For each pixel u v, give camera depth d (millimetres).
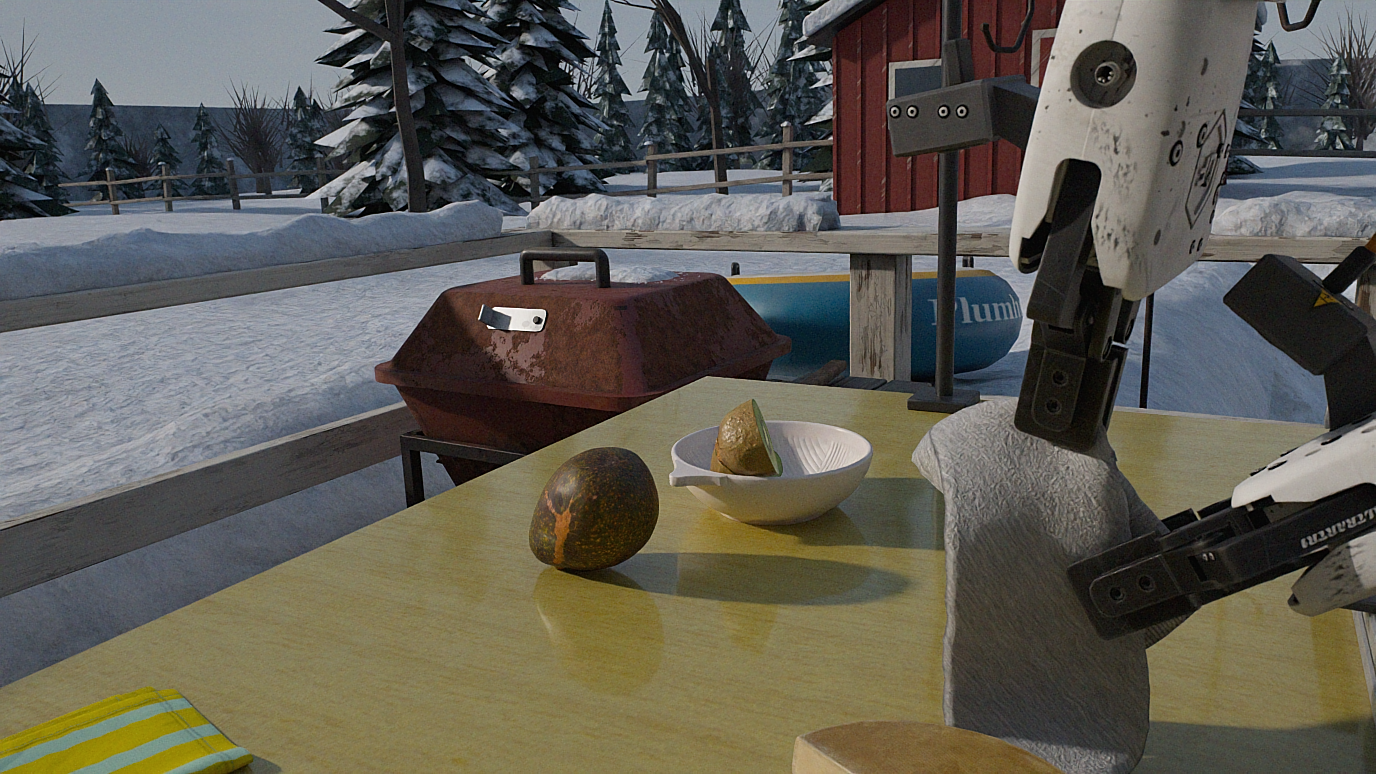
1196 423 934
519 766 443
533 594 618
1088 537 403
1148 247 326
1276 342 356
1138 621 386
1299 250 1410
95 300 1298
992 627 418
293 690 515
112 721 483
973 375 2677
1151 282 337
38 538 1310
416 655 547
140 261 1361
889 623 564
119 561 1689
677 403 1080
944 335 1006
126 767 445
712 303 1573
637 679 514
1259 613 560
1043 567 410
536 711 487
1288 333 353
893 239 1713
